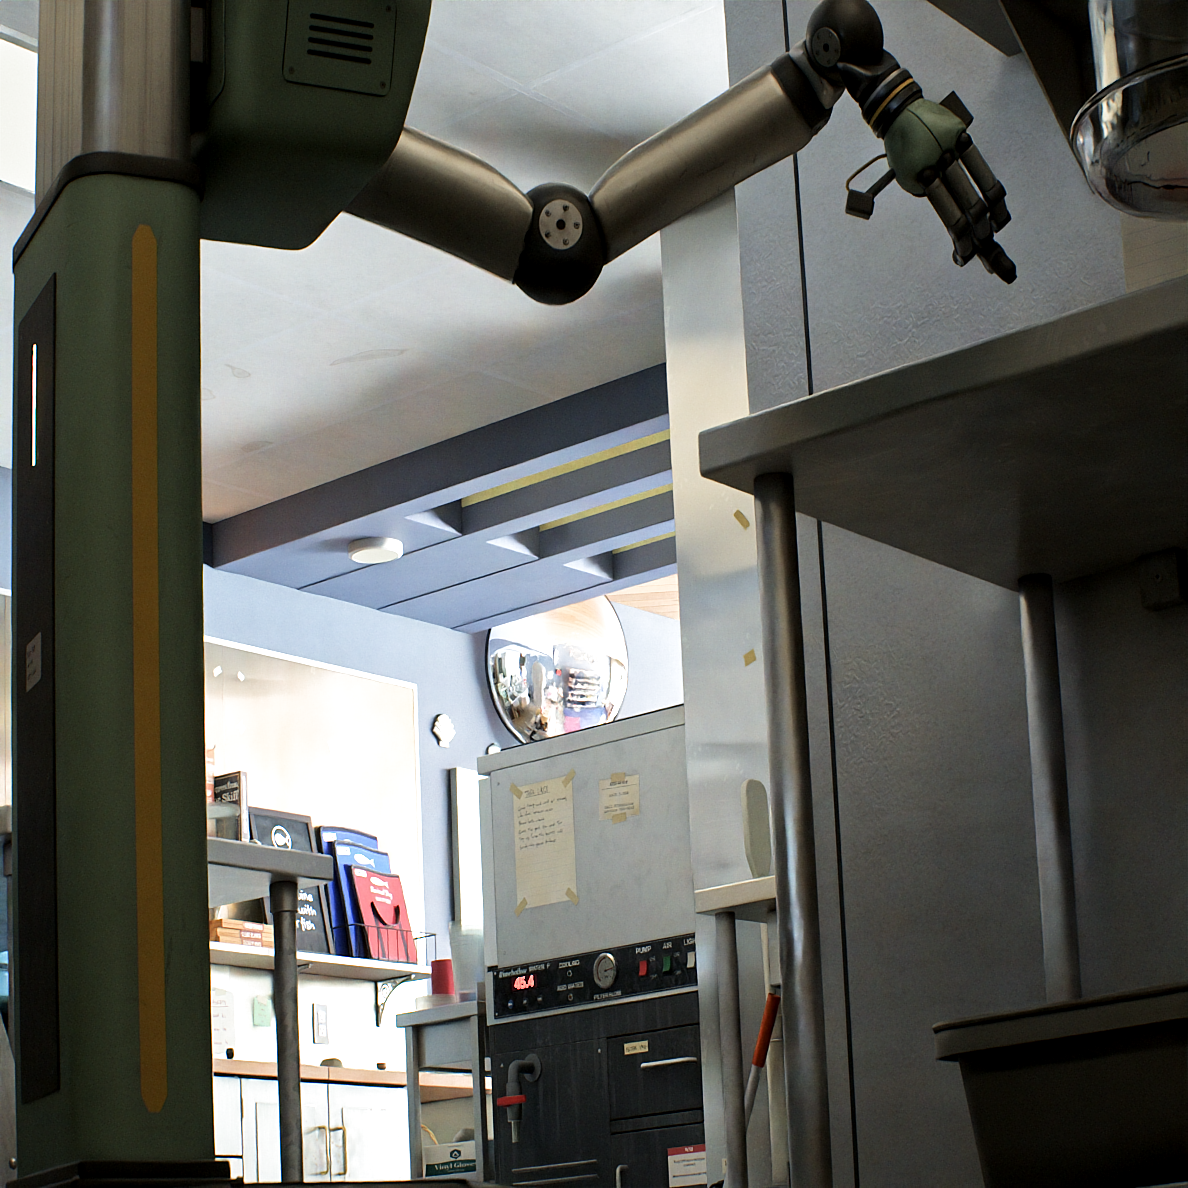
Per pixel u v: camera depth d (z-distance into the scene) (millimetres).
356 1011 8931
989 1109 2467
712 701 6191
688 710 6233
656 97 5952
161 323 2035
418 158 2461
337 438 8026
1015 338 2350
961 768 3080
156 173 2055
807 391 3293
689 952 6336
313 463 8234
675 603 10561
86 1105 1901
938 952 3068
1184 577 2903
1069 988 2875
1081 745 2980
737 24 3439
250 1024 8526
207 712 8596
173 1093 1920
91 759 1948
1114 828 2939
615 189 2487
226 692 8680
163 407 2022
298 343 7256
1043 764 2926
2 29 5387
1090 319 2301
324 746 9013
